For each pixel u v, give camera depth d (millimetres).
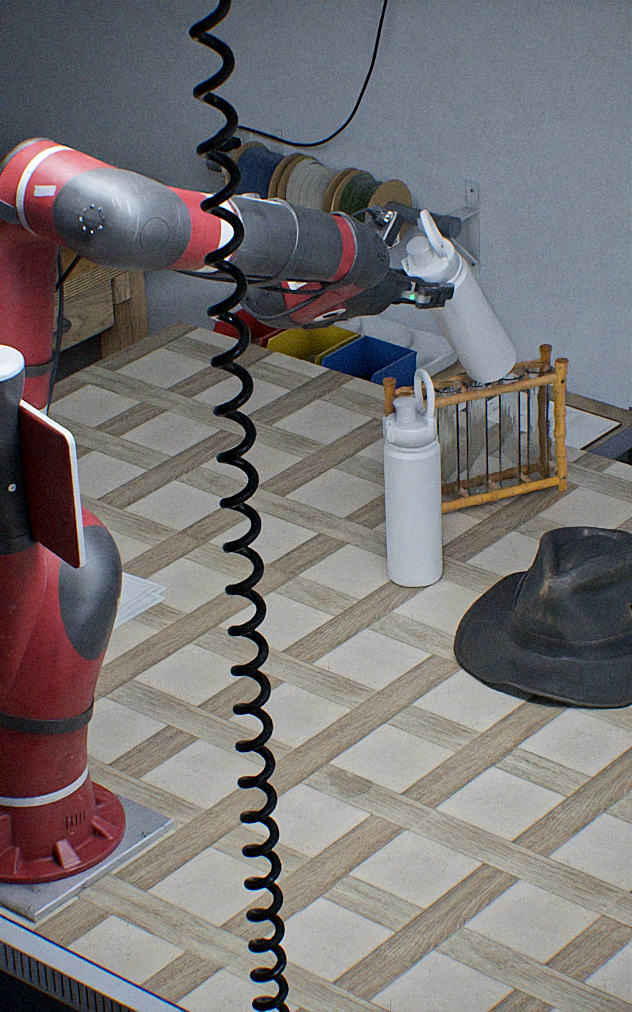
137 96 4902
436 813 3226
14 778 3093
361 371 4525
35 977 3039
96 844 3162
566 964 2968
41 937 3055
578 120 4266
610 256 4330
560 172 4331
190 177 4894
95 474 4018
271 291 3333
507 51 4305
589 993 2923
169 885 3124
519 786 3268
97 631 3048
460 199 4491
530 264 4447
